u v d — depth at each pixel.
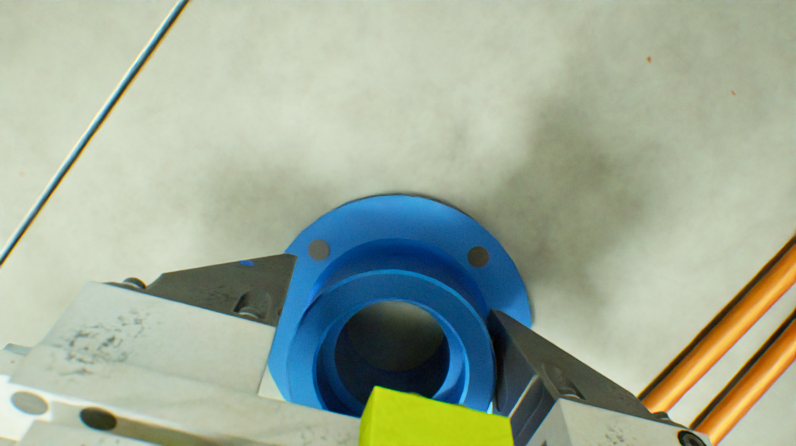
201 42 0.218
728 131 0.215
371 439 0.101
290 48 0.217
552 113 0.217
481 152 0.220
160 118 0.222
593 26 0.212
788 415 0.228
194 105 0.221
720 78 0.213
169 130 0.223
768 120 0.214
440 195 0.222
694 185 0.218
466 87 0.217
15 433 0.121
